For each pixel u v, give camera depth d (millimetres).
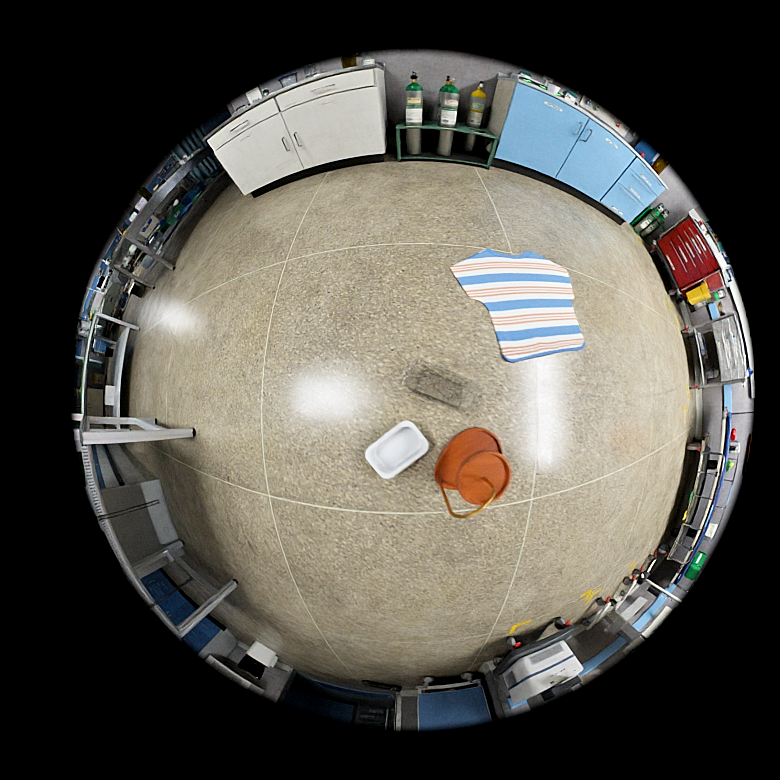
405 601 590
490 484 421
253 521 619
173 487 610
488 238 735
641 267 776
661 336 715
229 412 663
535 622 541
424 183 778
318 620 557
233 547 595
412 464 652
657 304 744
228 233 771
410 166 803
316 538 621
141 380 675
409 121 470
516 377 678
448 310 699
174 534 529
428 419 665
